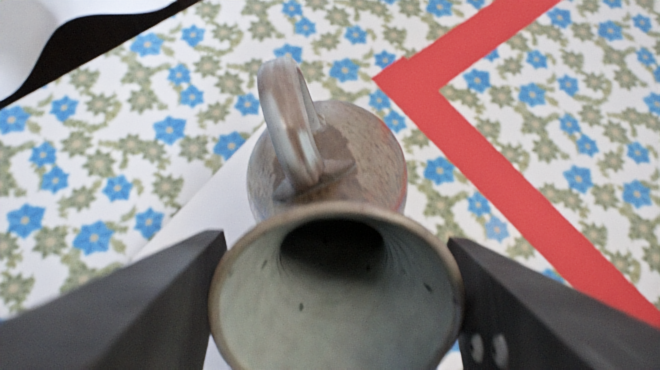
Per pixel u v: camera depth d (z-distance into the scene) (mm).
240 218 292
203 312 120
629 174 340
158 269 101
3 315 266
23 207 289
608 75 371
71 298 83
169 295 93
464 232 312
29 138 305
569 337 74
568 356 72
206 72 336
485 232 313
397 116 338
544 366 79
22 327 71
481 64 362
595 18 391
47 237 284
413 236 115
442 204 317
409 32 366
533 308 86
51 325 72
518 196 325
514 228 316
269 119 131
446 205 317
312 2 367
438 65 357
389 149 184
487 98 352
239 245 113
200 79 333
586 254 314
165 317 91
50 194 293
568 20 387
